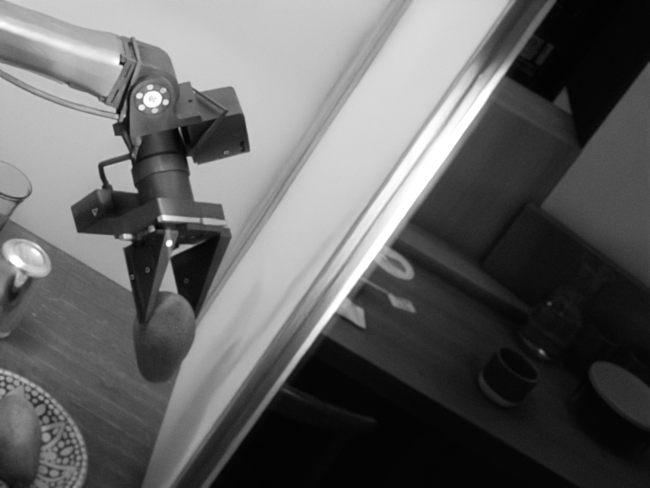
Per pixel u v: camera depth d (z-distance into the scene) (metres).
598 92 2.535
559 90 2.904
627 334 2.433
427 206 2.563
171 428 1.563
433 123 1.053
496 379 2.181
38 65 1.306
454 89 1.040
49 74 1.315
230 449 1.199
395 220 1.088
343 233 1.239
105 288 1.843
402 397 2.135
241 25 1.698
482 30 1.153
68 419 1.528
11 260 1.593
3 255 1.601
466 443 2.133
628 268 2.439
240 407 1.187
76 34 1.319
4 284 1.601
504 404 2.189
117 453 1.566
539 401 2.279
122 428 1.608
